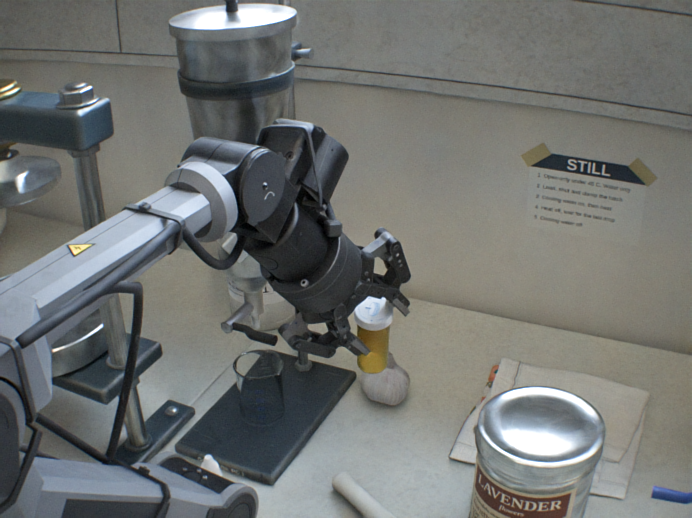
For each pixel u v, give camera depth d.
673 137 0.910
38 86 1.319
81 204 0.719
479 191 1.056
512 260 1.079
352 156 1.116
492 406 0.720
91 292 0.418
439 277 1.141
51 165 0.787
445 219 1.096
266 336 0.777
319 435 0.891
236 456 0.842
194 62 0.682
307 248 0.640
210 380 0.986
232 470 0.832
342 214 1.165
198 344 1.057
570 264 1.044
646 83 0.855
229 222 0.546
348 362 1.015
